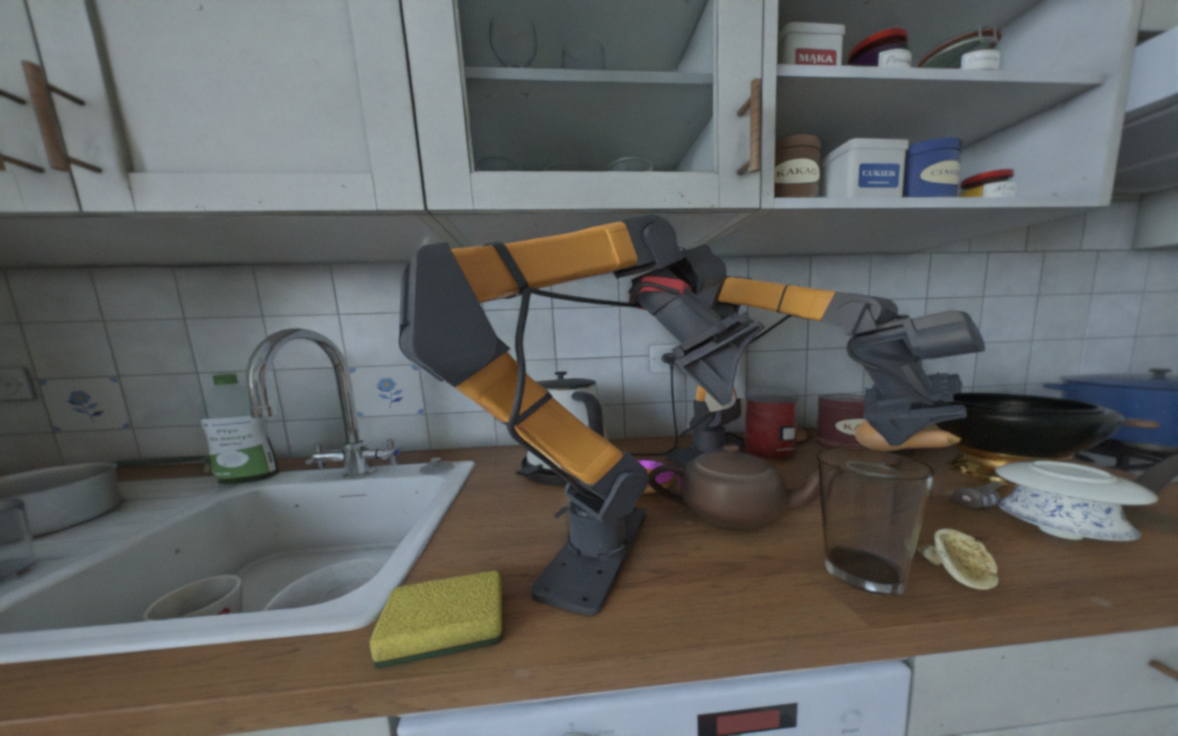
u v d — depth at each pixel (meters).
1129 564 0.367
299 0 0.433
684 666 0.287
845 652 0.299
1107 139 0.541
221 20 0.430
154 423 0.780
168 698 0.260
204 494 0.628
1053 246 0.896
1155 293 0.940
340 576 0.527
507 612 0.331
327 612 0.336
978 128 0.652
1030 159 0.627
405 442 0.833
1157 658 0.355
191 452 0.795
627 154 0.703
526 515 0.511
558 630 0.309
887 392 0.506
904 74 0.512
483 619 0.293
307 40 0.440
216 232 0.536
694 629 0.305
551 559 0.408
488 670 0.274
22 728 0.248
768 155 0.500
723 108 0.485
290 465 0.760
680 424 0.884
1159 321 0.954
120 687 0.270
